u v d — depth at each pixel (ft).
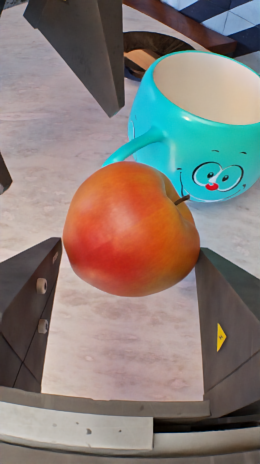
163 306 0.830
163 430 0.268
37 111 1.150
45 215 0.933
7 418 0.206
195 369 0.754
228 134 0.675
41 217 0.929
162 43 1.432
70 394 0.702
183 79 0.913
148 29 1.548
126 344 0.775
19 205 0.943
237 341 0.337
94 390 0.713
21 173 1.001
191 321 0.815
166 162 0.781
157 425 0.271
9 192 0.963
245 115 0.917
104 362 0.749
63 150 1.059
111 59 0.487
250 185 0.838
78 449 0.212
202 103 0.981
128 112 1.174
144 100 0.744
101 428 0.211
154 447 0.218
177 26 2.726
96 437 0.206
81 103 1.184
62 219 0.931
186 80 0.919
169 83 0.906
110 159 0.683
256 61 2.680
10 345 0.286
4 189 0.440
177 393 0.722
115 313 0.812
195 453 0.216
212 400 0.393
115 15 0.452
